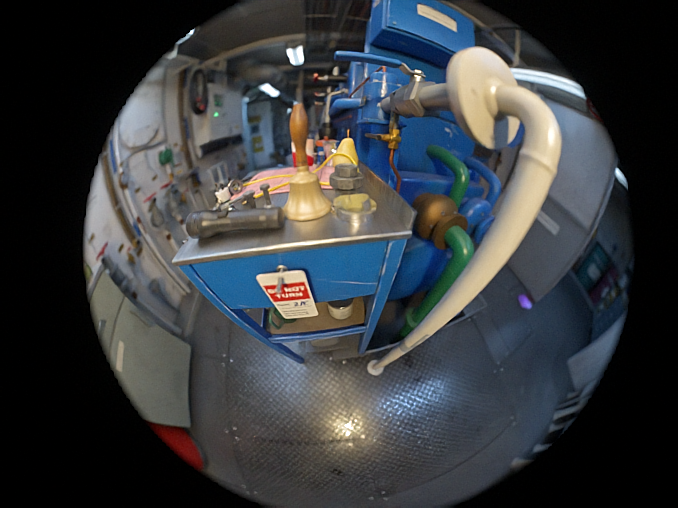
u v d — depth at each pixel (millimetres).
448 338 850
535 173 62
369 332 491
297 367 697
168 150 490
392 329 1472
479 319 932
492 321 904
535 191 67
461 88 67
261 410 458
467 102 76
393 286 869
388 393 619
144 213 431
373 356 784
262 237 187
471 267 146
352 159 338
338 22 419
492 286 1163
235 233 191
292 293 226
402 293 970
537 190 66
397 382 666
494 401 452
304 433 411
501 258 113
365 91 266
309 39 617
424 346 823
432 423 454
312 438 394
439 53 212
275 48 691
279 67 1236
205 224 157
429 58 266
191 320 691
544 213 839
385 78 232
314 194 216
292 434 392
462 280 159
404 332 908
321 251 209
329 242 190
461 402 517
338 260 228
